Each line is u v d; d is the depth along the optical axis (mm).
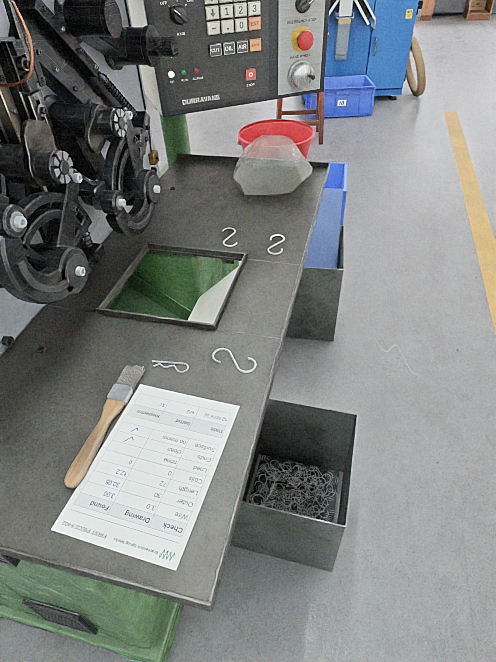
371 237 2330
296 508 1253
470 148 3141
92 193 674
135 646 986
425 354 1702
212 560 444
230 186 1064
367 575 1142
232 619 1082
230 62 1034
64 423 573
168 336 687
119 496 497
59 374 637
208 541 457
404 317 1862
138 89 964
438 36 5943
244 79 1070
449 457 1379
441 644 1029
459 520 1236
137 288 979
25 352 672
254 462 1357
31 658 1039
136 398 599
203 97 1062
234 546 1206
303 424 1240
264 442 1357
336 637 1047
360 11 3401
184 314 1000
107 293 773
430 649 1023
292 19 1023
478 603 1087
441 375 1623
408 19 3553
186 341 677
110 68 852
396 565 1157
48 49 668
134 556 449
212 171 1132
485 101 3886
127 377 615
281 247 859
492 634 1040
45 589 775
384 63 3766
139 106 978
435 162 2990
